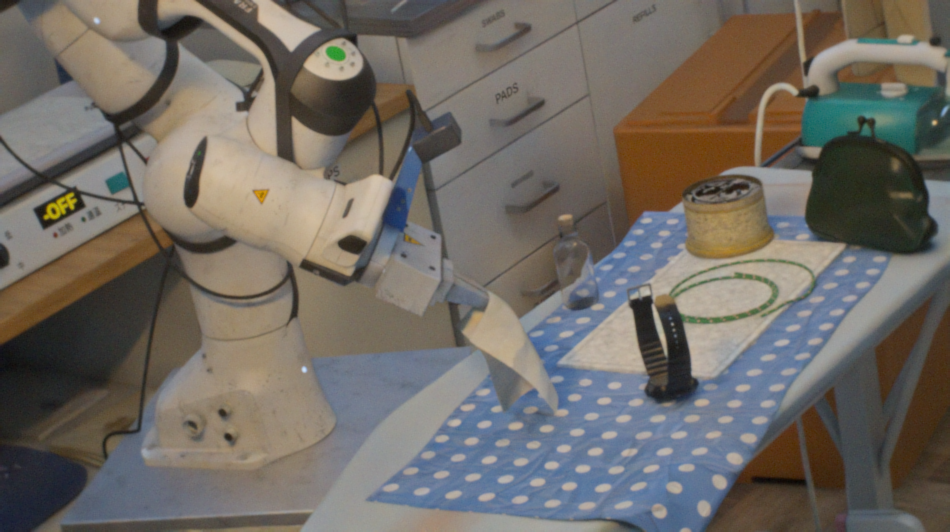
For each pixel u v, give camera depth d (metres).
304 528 2.227
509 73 3.985
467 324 2.317
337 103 2.234
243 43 2.266
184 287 3.575
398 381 2.809
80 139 3.370
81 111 3.496
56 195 3.316
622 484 2.193
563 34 4.097
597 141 4.208
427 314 3.864
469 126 3.910
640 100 4.302
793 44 4.035
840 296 2.495
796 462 3.912
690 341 2.448
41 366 3.864
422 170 3.855
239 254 2.593
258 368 2.651
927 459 3.933
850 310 2.461
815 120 2.891
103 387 3.751
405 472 2.294
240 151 2.245
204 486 2.638
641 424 2.301
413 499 2.239
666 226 2.764
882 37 3.285
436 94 3.835
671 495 2.162
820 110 2.888
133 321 3.678
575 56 4.131
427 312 3.864
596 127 4.199
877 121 2.840
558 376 2.436
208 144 2.242
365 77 2.254
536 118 4.056
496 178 3.980
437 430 2.368
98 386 3.758
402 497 2.247
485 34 3.924
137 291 3.644
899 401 2.782
